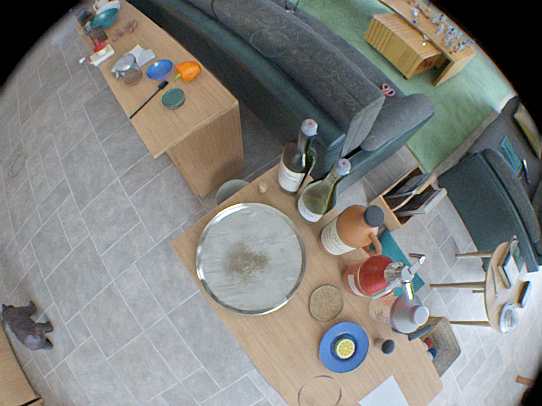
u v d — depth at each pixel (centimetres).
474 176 112.4
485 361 136.4
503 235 110.2
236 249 72.8
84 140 150.6
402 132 96.0
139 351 137.4
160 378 135.9
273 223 73.6
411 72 142.8
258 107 102.4
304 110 67.0
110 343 137.5
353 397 68.9
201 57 117.1
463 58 122.0
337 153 76.4
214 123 90.5
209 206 145.8
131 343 137.8
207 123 87.8
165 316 139.7
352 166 92.6
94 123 152.0
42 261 141.9
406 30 126.9
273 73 67.9
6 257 141.8
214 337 138.8
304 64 59.8
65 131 151.8
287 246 73.0
